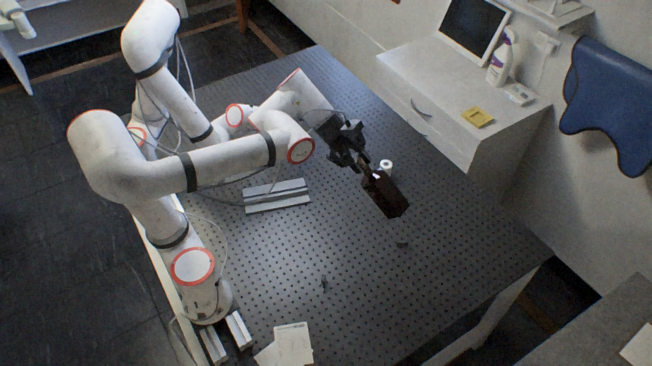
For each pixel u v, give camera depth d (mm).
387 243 1517
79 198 2793
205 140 1419
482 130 1866
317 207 1622
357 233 1545
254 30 4027
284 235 1545
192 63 3712
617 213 1938
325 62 2205
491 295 1389
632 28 1585
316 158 1781
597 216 2032
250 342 1278
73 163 2989
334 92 2051
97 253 2530
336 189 1675
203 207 1630
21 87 3533
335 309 1366
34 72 3660
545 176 2194
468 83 2072
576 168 2021
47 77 3614
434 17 2401
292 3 3764
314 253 1496
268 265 1469
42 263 2495
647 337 1271
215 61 3726
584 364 1230
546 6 1688
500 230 1544
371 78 3172
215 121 1535
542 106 1958
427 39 2316
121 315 2288
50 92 3487
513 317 2247
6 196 2813
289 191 1657
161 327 2243
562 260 2329
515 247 1499
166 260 1229
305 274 1446
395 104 2279
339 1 3147
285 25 4049
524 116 1918
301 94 1112
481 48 2098
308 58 2229
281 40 3916
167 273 1460
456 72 2129
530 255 1479
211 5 4330
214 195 1666
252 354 1294
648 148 1608
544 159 2156
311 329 1327
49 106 3377
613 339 1273
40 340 2213
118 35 3961
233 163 971
